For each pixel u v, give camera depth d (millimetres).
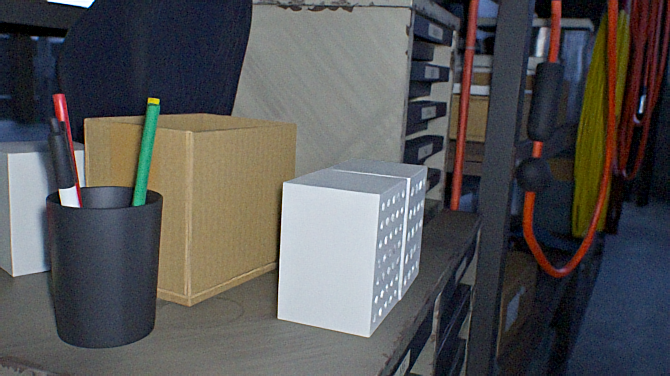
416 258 563
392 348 421
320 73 623
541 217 2384
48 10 749
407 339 458
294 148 572
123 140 479
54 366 369
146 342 408
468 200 1684
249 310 472
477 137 933
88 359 380
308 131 637
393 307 495
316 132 634
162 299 483
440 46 830
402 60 591
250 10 632
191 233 460
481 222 850
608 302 3220
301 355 402
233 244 509
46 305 458
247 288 518
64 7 768
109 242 378
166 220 469
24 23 724
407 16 583
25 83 1221
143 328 409
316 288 444
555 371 2223
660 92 2037
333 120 625
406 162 653
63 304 391
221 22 649
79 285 382
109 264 381
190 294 469
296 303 451
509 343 1340
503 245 905
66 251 379
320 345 418
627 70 2793
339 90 618
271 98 646
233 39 647
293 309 453
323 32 615
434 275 582
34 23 735
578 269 2280
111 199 439
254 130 512
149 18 644
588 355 2567
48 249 529
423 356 597
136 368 372
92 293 383
